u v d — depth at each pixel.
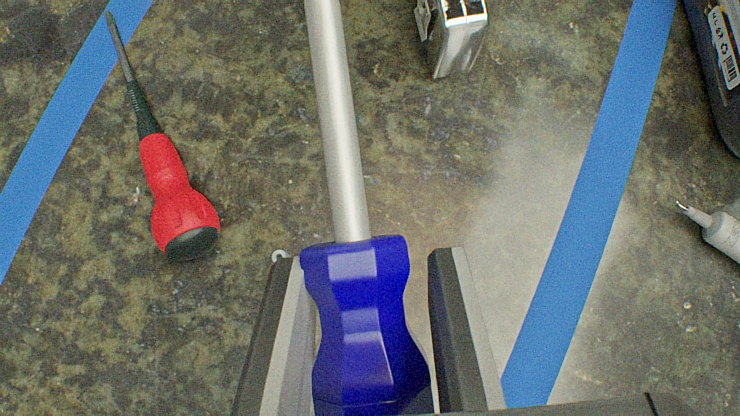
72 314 0.324
